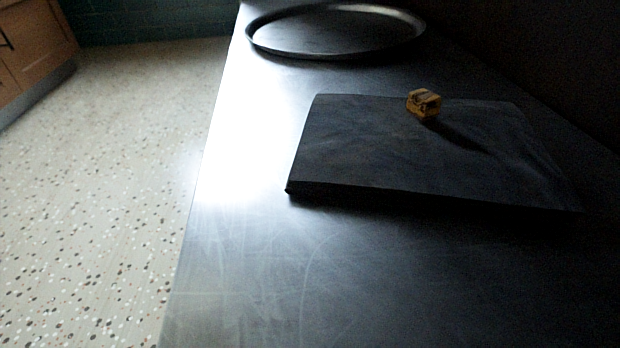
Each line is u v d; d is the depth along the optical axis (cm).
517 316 22.4
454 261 26.0
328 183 31.4
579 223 28.4
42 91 164.0
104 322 70.6
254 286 25.2
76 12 210.8
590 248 26.4
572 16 39.6
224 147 40.2
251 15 90.0
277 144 40.1
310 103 48.0
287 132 42.1
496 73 53.2
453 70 54.9
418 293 24.1
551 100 43.8
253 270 26.3
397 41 66.9
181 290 25.2
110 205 99.5
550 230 28.0
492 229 28.4
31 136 134.2
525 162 32.1
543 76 44.8
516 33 49.0
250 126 43.7
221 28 225.5
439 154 33.6
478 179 30.6
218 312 23.7
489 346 21.0
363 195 30.9
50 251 86.7
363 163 33.1
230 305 24.1
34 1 156.7
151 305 73.2
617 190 31.3
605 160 34.8
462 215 29.8
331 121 40.3
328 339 21.8
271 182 34.7
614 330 21.4
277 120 44.6
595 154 35.7
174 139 127.0
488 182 30.3
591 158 35.2
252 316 23.3
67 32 177.3
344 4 87.8
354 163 33.1
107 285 77.8
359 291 24.5
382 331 22.1
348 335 22.0
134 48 218.3
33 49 152.7
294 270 26.2
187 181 106.7
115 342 67.2
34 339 68.5
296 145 39.8
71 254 85.5
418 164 32.6
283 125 43.5
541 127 40.3
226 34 228.3
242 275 26.0
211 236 29.3
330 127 39.2
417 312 23.0
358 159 33.6
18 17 146.0
